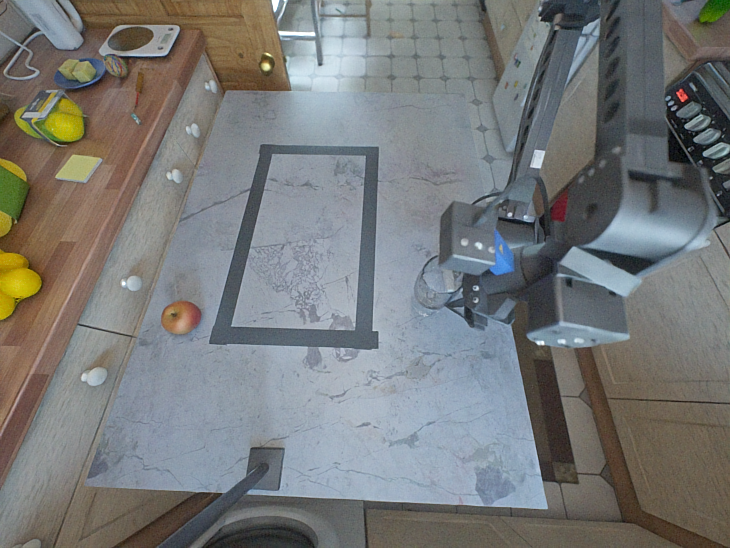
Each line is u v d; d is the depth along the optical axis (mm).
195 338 545
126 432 479
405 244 630
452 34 2502
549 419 1217
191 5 884
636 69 233
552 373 1295
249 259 617
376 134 778
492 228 262
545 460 1154
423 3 2737
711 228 189
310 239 637
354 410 490
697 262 835
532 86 388
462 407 490
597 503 1099
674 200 190
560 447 1173
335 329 550
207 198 690
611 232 201
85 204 602
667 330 910
